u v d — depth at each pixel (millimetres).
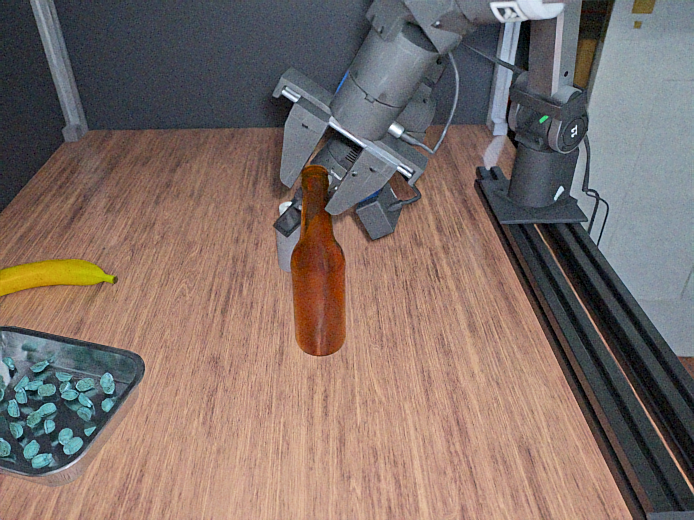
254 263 814
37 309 731
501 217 827
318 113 506
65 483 522
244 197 973
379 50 445
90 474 535
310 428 578
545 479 530
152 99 1180
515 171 841
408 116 633
